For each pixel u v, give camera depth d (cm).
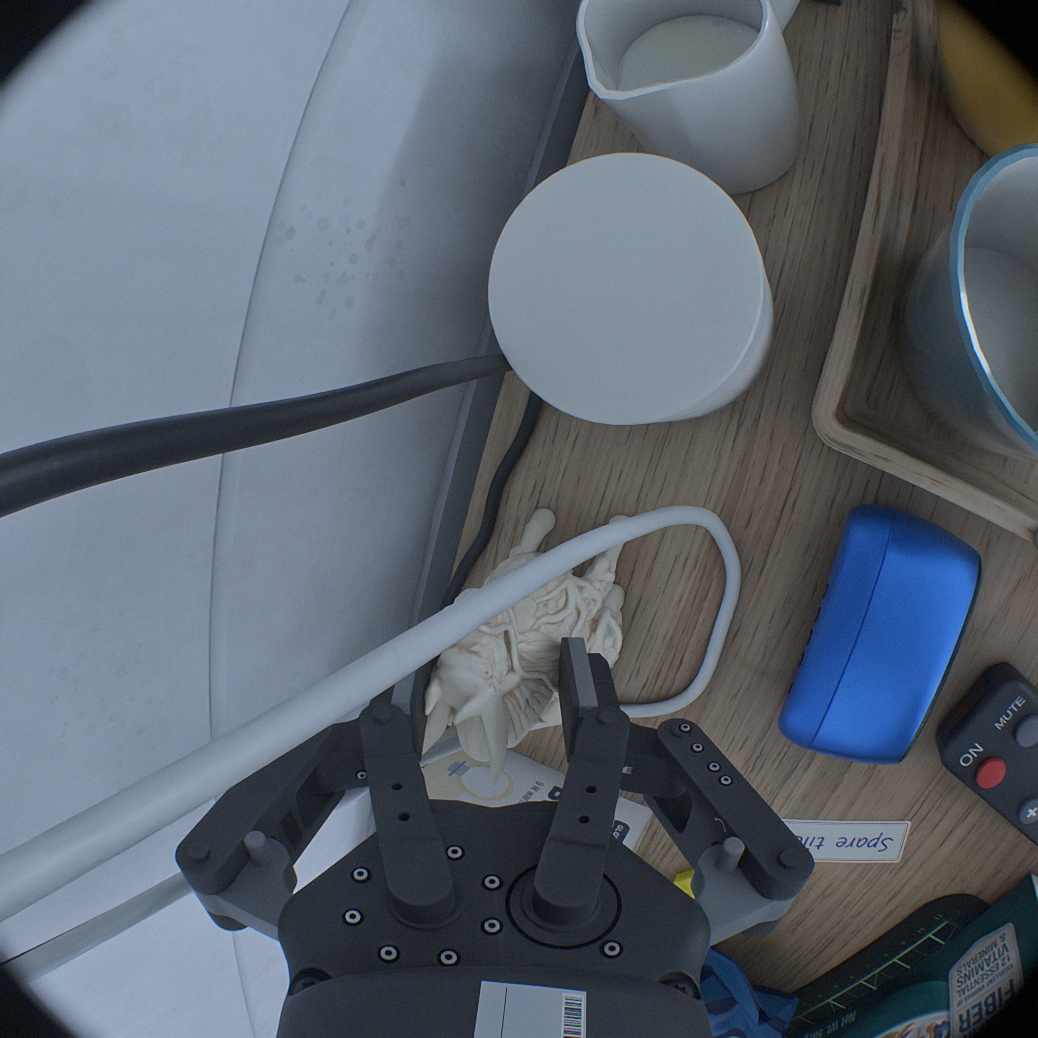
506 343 17.3
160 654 18.0
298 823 12.7
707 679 23.5
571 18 22.2
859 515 17.9
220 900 9.7
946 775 19.6
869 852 21.5
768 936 24.5
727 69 11.9
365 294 20.6
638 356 15.7
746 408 21.6
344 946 8.6
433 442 28.8
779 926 24.1
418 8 15.1
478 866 10.7
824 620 18.4
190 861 9.6
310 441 21.3
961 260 9.4
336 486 23.7
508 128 22.9
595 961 8.6
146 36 8.7
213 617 20.4
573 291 16.1
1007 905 17.0
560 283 16.2
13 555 11.8
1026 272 14.4
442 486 31.7
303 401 8.6
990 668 18.0
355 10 13.5
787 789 23.1
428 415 27.5
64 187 9.3
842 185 18.0
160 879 20.6
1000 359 15.7
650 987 6.5
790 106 14.6
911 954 20.5
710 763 13.3
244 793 11.7
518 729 18.2
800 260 19.5
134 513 15.4
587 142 22.1
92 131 9.1
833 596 18.1
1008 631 17.8
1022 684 16.2
